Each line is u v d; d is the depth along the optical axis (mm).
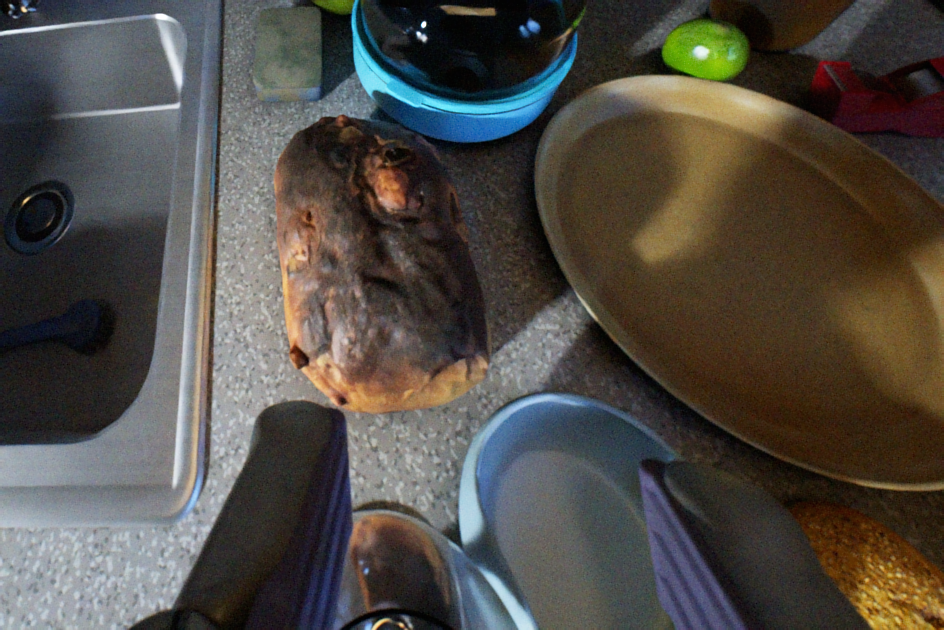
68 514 294
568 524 257
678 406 288
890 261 313
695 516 54
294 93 457
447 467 285
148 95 678
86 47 612
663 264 330
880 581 215
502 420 251
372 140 340
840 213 334
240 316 354
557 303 330
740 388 284
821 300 305
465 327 257
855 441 262
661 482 59
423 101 363
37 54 621
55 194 626
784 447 258
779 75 413
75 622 267
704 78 391
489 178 393
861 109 351
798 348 291
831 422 269
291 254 301
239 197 414
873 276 309
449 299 264
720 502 54
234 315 355
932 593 211
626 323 312
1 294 552
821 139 356
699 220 345
